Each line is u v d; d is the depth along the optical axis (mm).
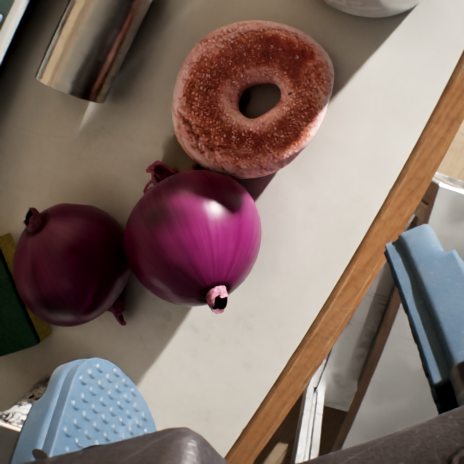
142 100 340
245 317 353
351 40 311
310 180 330
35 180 364
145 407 149
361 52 311
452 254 97
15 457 107
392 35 305
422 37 302
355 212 329
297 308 346
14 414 318
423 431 63
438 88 306
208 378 366
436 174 1036
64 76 298
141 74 337
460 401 70
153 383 374
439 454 59
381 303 1091
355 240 332
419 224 498
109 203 356
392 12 283
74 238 295
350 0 259
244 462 373
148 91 338
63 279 291
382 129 317
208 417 372
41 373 391
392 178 321
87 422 122
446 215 453
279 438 1350
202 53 301
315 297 343
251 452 371
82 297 297
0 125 362
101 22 291
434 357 81
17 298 357
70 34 292
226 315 355
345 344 1119
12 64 352
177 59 332
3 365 397
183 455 50
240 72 301
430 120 311
